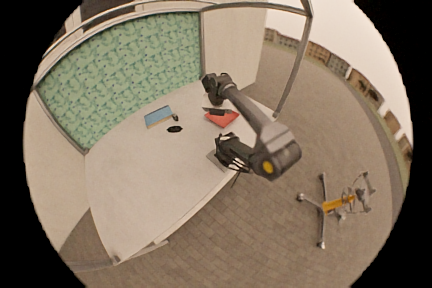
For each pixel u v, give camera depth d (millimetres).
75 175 579
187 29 646
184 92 976
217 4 432
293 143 199
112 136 653
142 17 339
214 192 1005
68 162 473
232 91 272
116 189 433
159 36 547
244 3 349
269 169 197
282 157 180
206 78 360
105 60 372
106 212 343
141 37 458
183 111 802
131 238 301
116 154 563
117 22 232
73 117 350
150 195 446
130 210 385
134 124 725
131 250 262
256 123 218
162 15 420
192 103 863
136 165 532
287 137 200
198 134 671
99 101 501
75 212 544
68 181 478
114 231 295
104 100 533
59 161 353
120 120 737
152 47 578
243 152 324
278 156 180
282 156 181
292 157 184
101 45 275
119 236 288
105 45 299
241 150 337
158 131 682
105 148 584
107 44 306
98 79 409
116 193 420
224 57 1564
